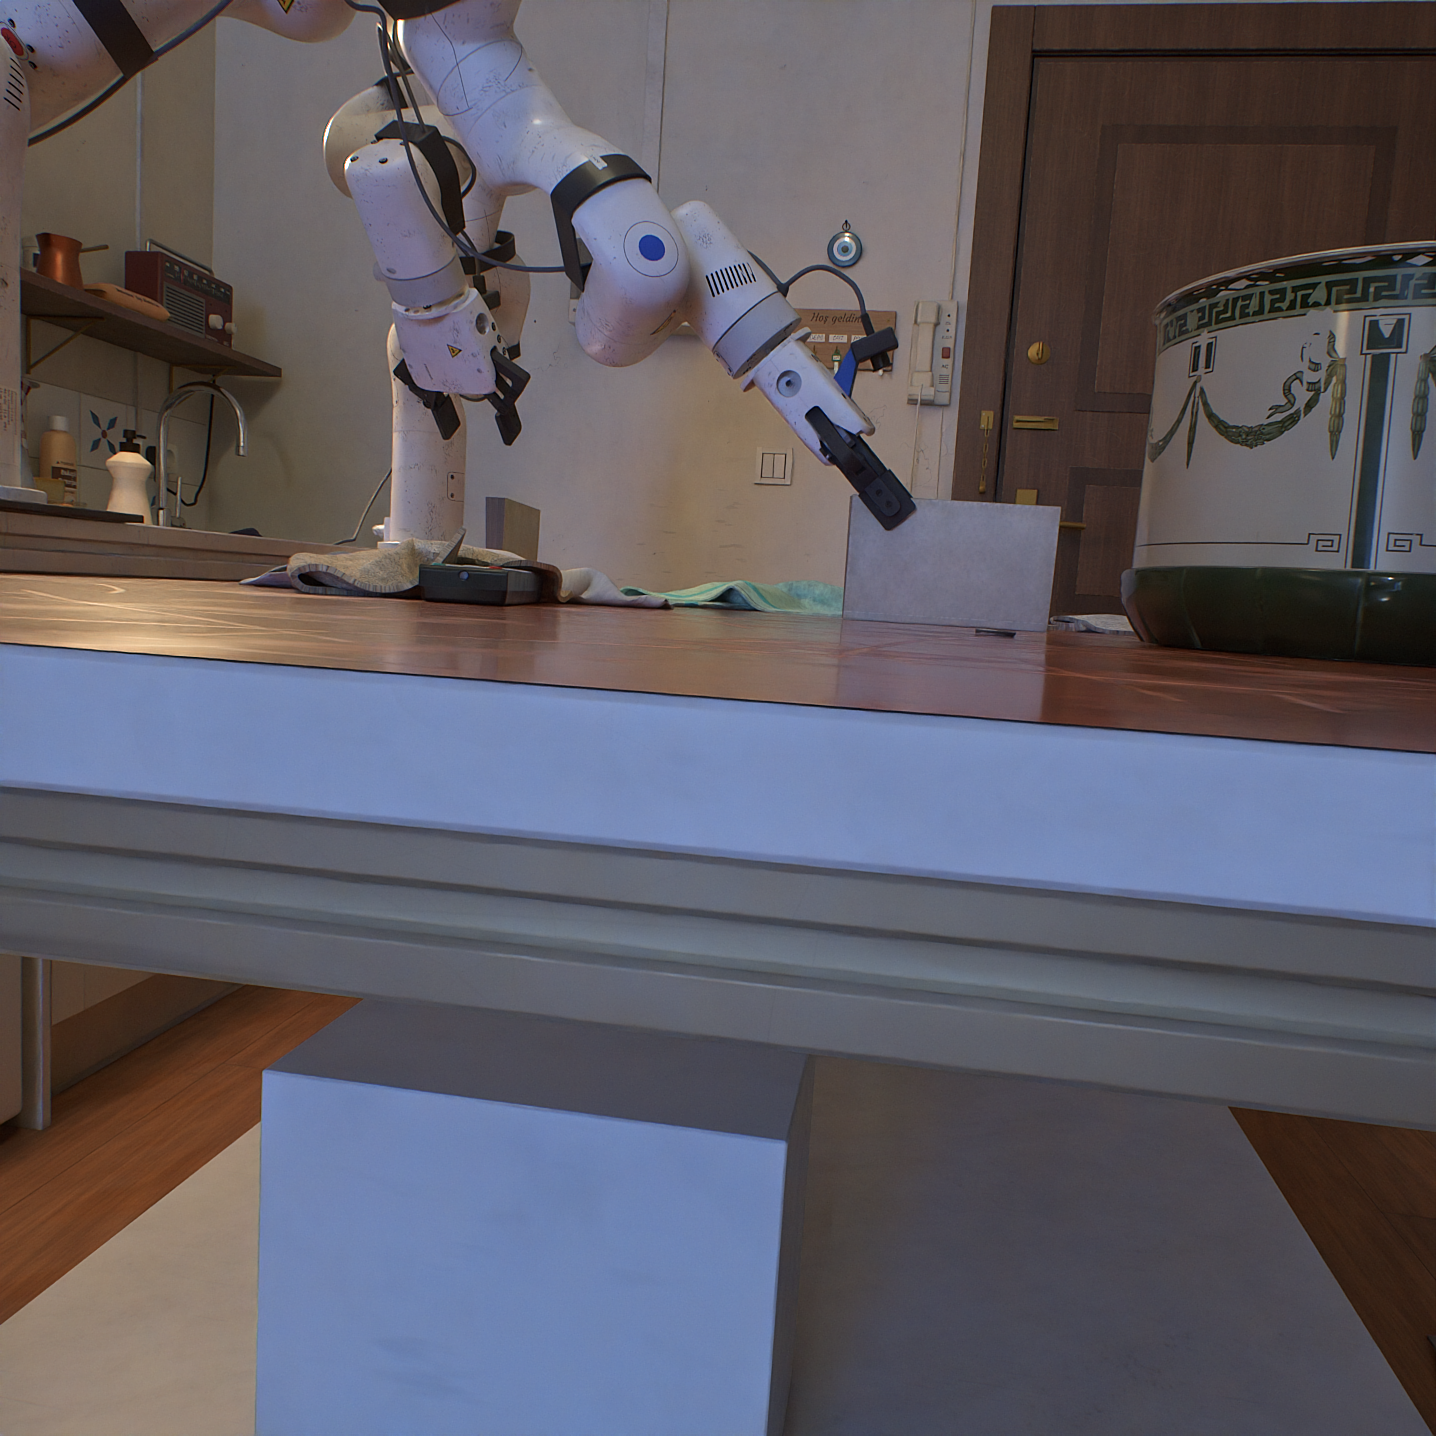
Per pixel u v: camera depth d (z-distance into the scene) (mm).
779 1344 770
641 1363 726
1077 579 2647
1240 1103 166
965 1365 993
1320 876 151
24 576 668
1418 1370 1390
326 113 2805
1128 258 2564
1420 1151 1985
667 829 165
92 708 178
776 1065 810
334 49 2786
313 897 194
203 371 2827
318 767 173
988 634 704
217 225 2873
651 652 269
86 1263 1059
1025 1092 1569
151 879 199
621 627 431
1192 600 653
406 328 1170
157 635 219
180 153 2729
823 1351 1000
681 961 179
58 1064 1882
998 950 176
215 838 188
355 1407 763
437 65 914
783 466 2717
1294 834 151
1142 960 166
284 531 2926
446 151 1076
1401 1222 1740
